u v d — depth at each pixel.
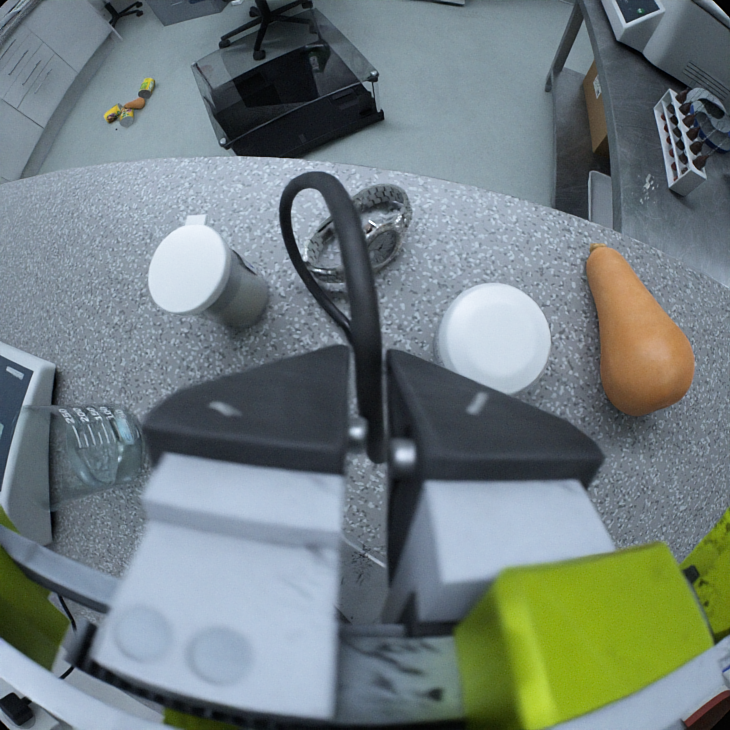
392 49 1.226
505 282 0.237
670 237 0.485
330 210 0.095
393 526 0.060
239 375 0.061
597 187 0.942
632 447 0.218
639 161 0.497
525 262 0.236
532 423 0.051
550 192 1.119
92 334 0.274
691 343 0.215
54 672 0.241
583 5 0.534
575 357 0.228
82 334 0.276
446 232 0.243
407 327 0.243
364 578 0.224
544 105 1.136
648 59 0.478
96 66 1.470
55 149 1.458
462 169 1.160
